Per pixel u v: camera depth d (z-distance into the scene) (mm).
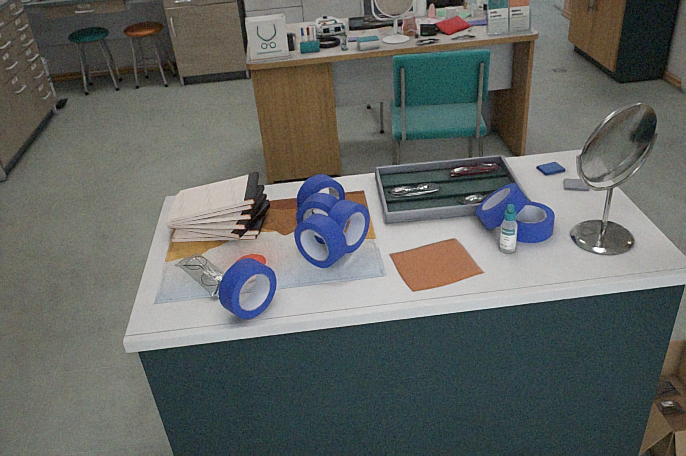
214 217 1522
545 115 4104
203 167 3846
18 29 4241
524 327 1352
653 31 4288
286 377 1364
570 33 5021
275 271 1420
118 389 2331
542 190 1632
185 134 4299
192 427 1419
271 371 1350
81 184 3780
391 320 1305
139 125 4501
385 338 1331
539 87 4522
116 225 3339
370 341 1331
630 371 1459
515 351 1388
